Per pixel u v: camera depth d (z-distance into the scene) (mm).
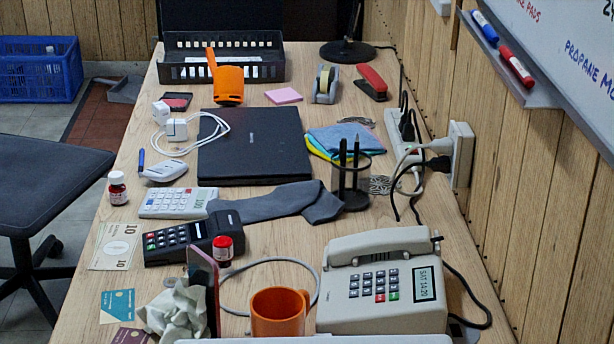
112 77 4046
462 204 1550
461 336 1212
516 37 1153
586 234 949
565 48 968
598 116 875
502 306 1290
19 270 2352
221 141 1735
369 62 2258
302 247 1424
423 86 1929
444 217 1521
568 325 1010
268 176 1619
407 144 1719
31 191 2125
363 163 1713
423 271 1248
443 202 1571
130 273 1348
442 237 1274
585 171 948
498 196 1304
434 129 1809
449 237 1459
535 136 1122
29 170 2224
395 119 1833
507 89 1253
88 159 2280
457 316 1227
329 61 2259
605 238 896
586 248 950
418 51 1986
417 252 1287
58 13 3901
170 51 2298
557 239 1041
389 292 1222
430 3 1839
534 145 1126
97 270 1355
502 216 1283
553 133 1051
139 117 1907
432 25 1818
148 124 1873
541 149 1098
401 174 1504
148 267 1364
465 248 1428
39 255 2480
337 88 2073
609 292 888
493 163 1330
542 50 1050
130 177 1644
